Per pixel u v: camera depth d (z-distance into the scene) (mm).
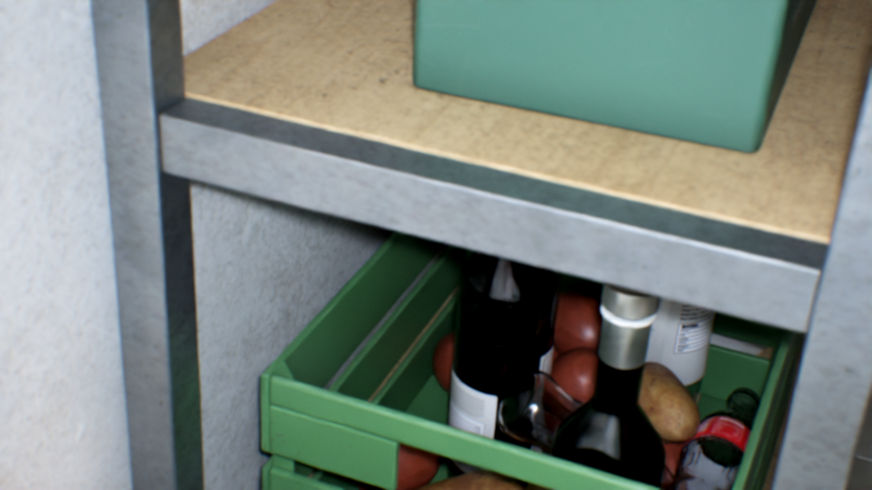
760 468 913
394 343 1030
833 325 575
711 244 586
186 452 790
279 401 822
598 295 1142
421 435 790
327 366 907
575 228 606
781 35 635
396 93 709
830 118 712
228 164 666
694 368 1028
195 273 822
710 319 1013
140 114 668
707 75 653
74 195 681
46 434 711
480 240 629
